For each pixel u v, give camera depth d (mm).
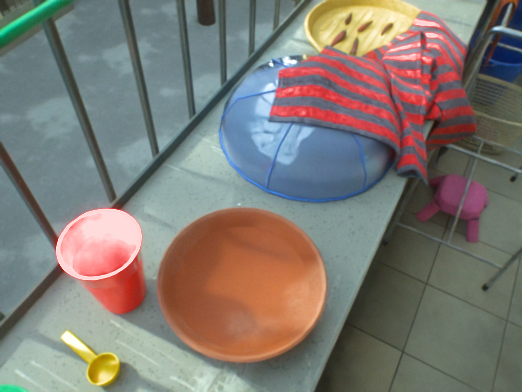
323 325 598
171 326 535
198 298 605
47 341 577
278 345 533
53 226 5503
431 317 1644
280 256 637
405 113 809
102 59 7547
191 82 750
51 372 553
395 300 1681
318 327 596
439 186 1897
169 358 567
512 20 2317
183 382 550
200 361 566
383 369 1526
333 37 995
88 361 551
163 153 754
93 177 5988
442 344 1584
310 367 564
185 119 6709
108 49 7720
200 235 634
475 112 1977
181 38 682
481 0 1118
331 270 648
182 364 563
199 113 811
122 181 5958
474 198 1823
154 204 713
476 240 1826
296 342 527
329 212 711
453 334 1607
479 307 1672
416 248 1822
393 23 1036
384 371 1523
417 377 1513
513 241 1853
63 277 632
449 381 1508
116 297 546
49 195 5789
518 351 1575
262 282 626
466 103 914
